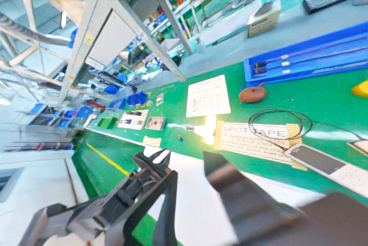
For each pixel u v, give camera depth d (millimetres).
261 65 367
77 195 1685
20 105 3588
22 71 819
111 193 187
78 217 178
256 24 440
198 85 536
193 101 500
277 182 227
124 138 718
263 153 263
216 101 422
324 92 253
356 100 219
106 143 2591
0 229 1051
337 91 241
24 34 630
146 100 811
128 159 1751
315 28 340
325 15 342
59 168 2529
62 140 4418
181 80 624
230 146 314
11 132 3430
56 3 409
